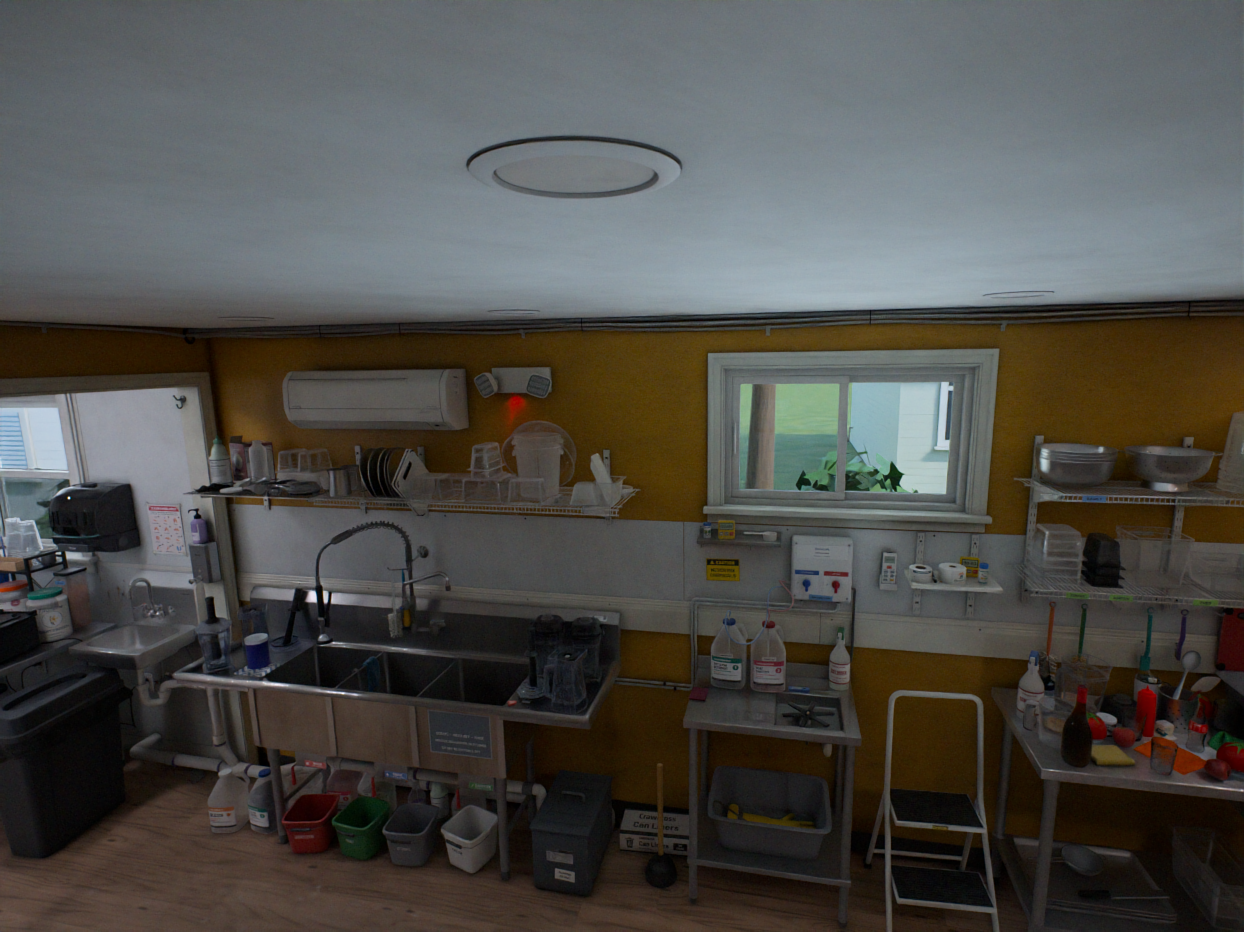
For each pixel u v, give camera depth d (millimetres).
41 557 3635
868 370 2760
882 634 2887
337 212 740
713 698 2818
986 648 2803
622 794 3330
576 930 2703
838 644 2827
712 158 557
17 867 3088
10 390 2523
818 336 2746
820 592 2843
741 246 1021
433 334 3113
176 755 3711
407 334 3141
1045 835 2344
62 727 3159
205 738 3865
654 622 3108
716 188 658
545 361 3018
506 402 3094
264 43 342
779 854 2768
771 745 3111
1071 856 2674
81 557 3779
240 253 1013
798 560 2839
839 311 2696
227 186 622
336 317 2618
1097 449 2516
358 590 3432
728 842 2807
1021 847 2750
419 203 703
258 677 3104
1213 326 2443
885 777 2725
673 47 354
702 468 2949
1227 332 2437
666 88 408
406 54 357
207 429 3386
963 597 2802
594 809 2956
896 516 2762
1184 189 693
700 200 709
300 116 446
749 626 3011
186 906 2852
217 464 3180
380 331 3142
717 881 2942
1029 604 2750
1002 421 2652
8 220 755
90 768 3331
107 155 523
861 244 1019
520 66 374
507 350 3048
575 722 2658
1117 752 2312
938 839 3016
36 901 2891
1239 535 2544
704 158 556
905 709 2943
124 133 474
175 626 3634
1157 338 2488
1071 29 341
